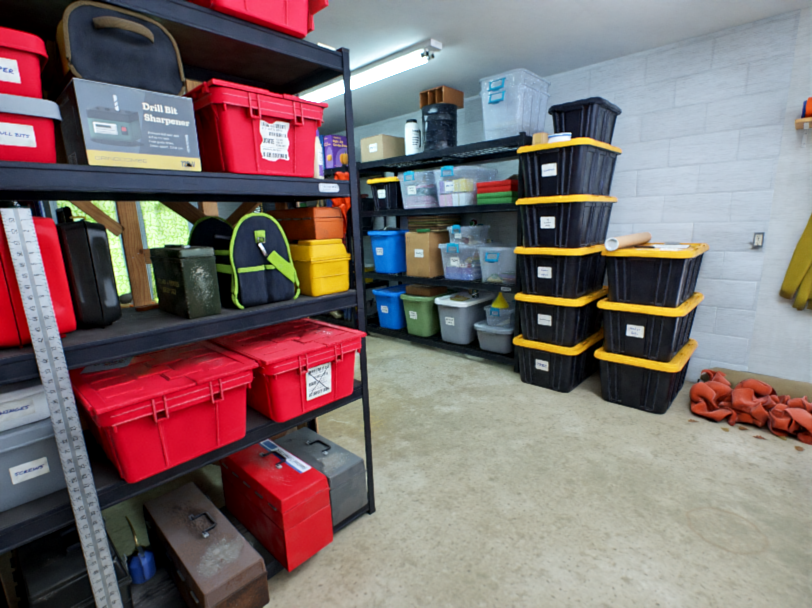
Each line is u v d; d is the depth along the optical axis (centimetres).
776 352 284.9
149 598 139.5
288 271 147.2
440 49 281.9
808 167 258.7
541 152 283.2
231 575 126.1
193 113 116.2
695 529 173.6
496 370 360.4
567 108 284.3
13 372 95.0
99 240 113.2
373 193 441.6
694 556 160.1
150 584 145.0
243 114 123.9
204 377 119.3
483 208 348.1
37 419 107.2
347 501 173.3
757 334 290.2
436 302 400.9
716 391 267.4
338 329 168.6
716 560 157.9
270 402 142.4
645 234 308.7
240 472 163.6
